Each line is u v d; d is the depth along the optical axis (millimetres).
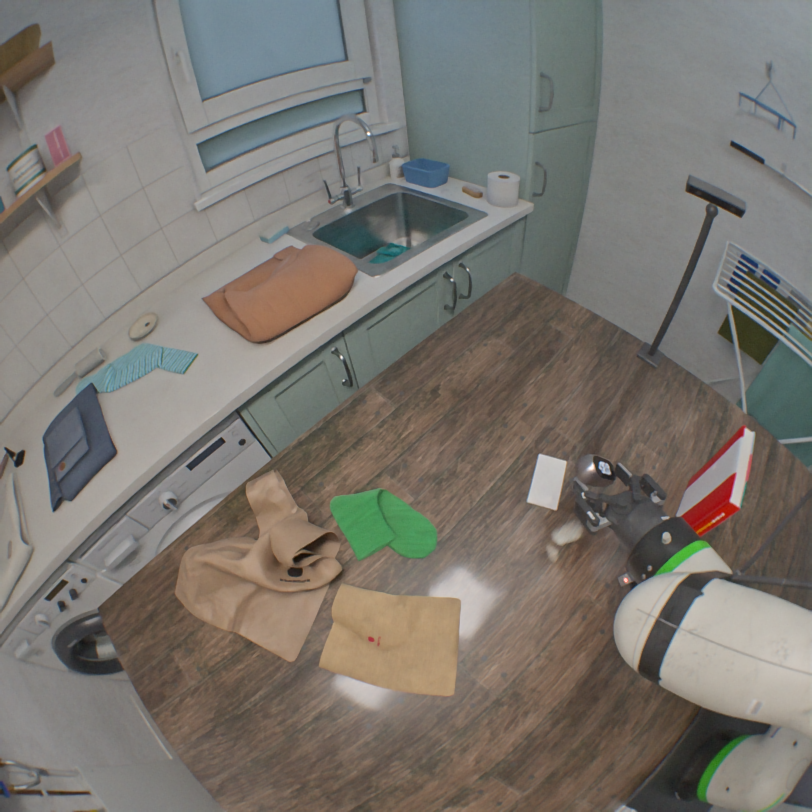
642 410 714
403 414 766
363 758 393
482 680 461
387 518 629
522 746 384
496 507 632
